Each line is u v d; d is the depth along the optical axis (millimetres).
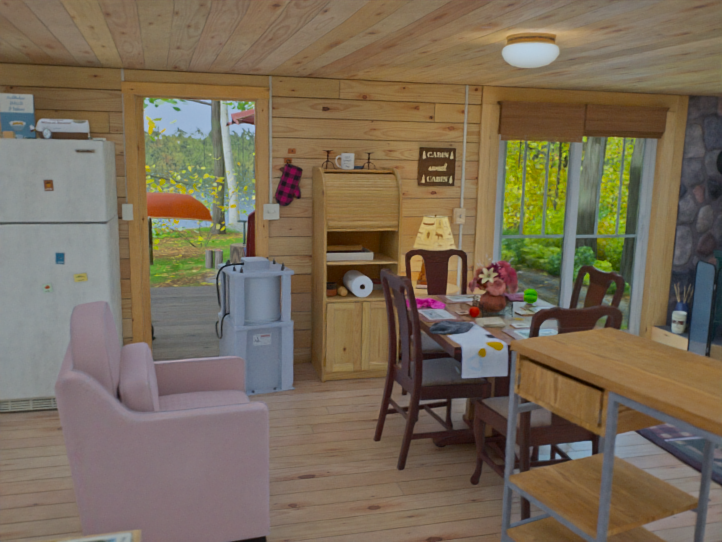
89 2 2548
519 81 4943
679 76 4455
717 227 6012
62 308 4108
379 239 5243
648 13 2545
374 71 4515
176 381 3217
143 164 4922
